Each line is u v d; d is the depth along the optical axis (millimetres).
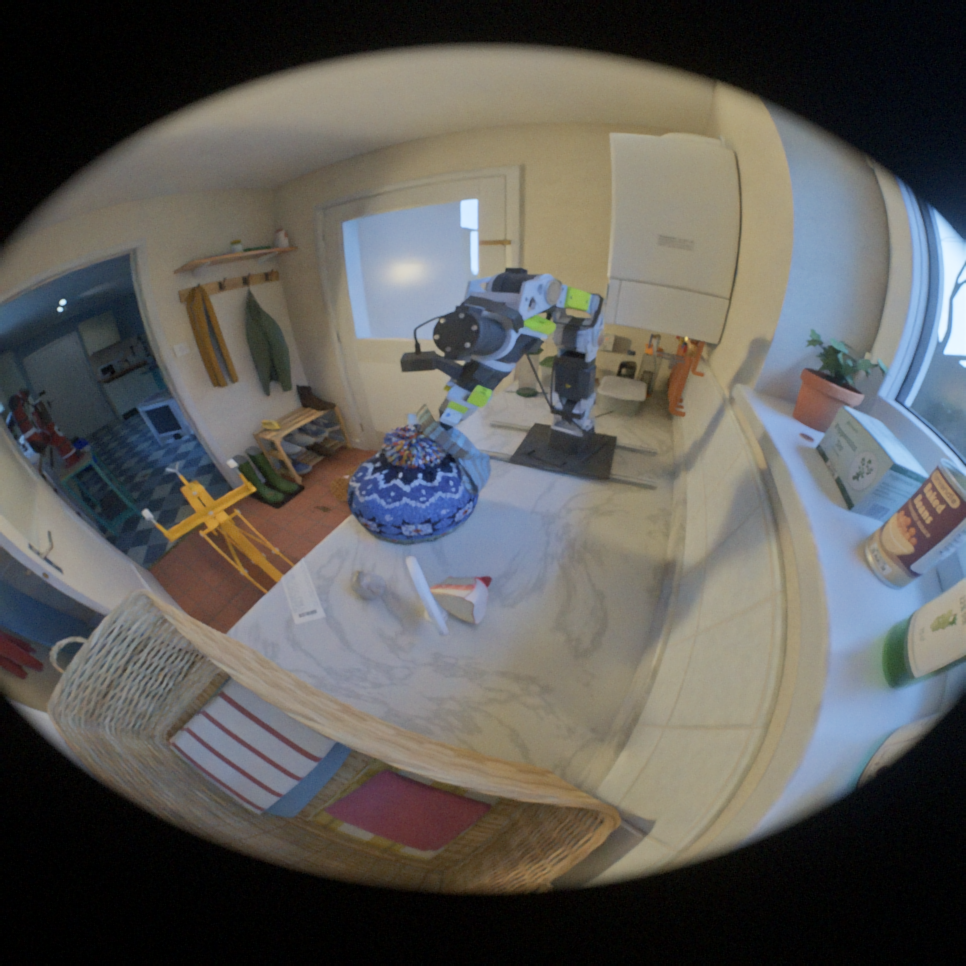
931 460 139
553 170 665
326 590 504
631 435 942
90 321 2053
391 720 308
